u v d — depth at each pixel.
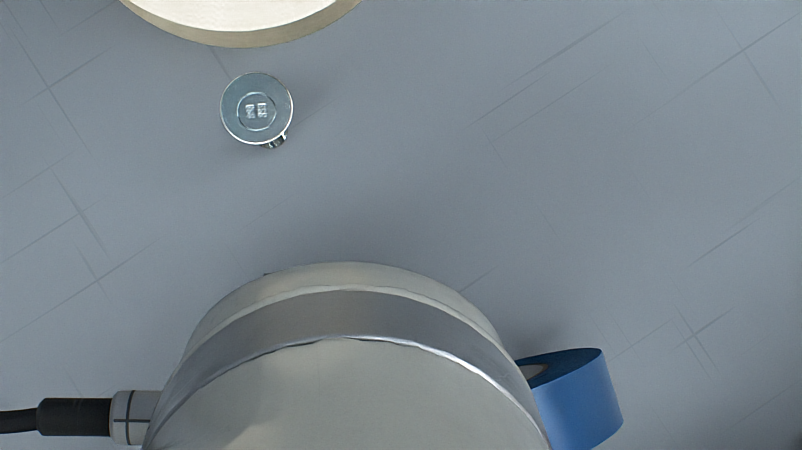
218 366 0.184
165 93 0.376
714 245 0.383
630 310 0.380
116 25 0.376
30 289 0.370
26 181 0.372
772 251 0.384
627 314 0.380
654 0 0.386
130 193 0.374
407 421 0.156
